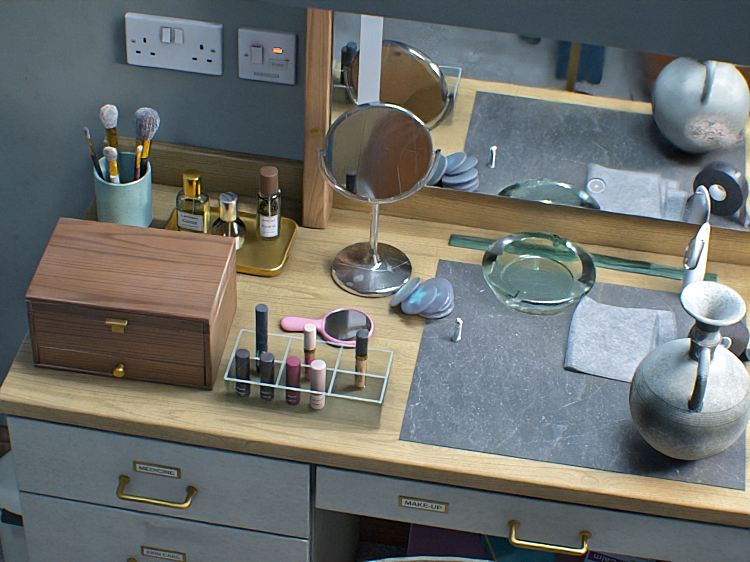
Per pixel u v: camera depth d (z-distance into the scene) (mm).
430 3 318
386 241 2474
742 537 2129
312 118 2357
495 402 2223
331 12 2241
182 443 2195
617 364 2277
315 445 2151
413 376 2255
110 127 2417
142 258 2219
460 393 2233
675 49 330
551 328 2341
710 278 2438
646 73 2227
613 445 2171
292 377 2165
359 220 2509
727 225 2366
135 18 2378
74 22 2411
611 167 2336
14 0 2403
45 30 2428
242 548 2310
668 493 2111
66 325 2176
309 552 2306
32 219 2674
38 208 2656
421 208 2499
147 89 2468
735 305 2021
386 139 2264
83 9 2393
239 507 2254
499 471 2129
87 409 2181
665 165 2318
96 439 2215
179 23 2371
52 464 2265
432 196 2481
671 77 2224
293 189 2517
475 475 2129
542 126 2311
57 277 2182
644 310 2367
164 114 2493
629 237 2468
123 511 2303
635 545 2171
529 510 2161
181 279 2190
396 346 2301
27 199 2648
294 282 2394
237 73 2422
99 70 2460
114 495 2284
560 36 336
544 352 2302
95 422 2188
